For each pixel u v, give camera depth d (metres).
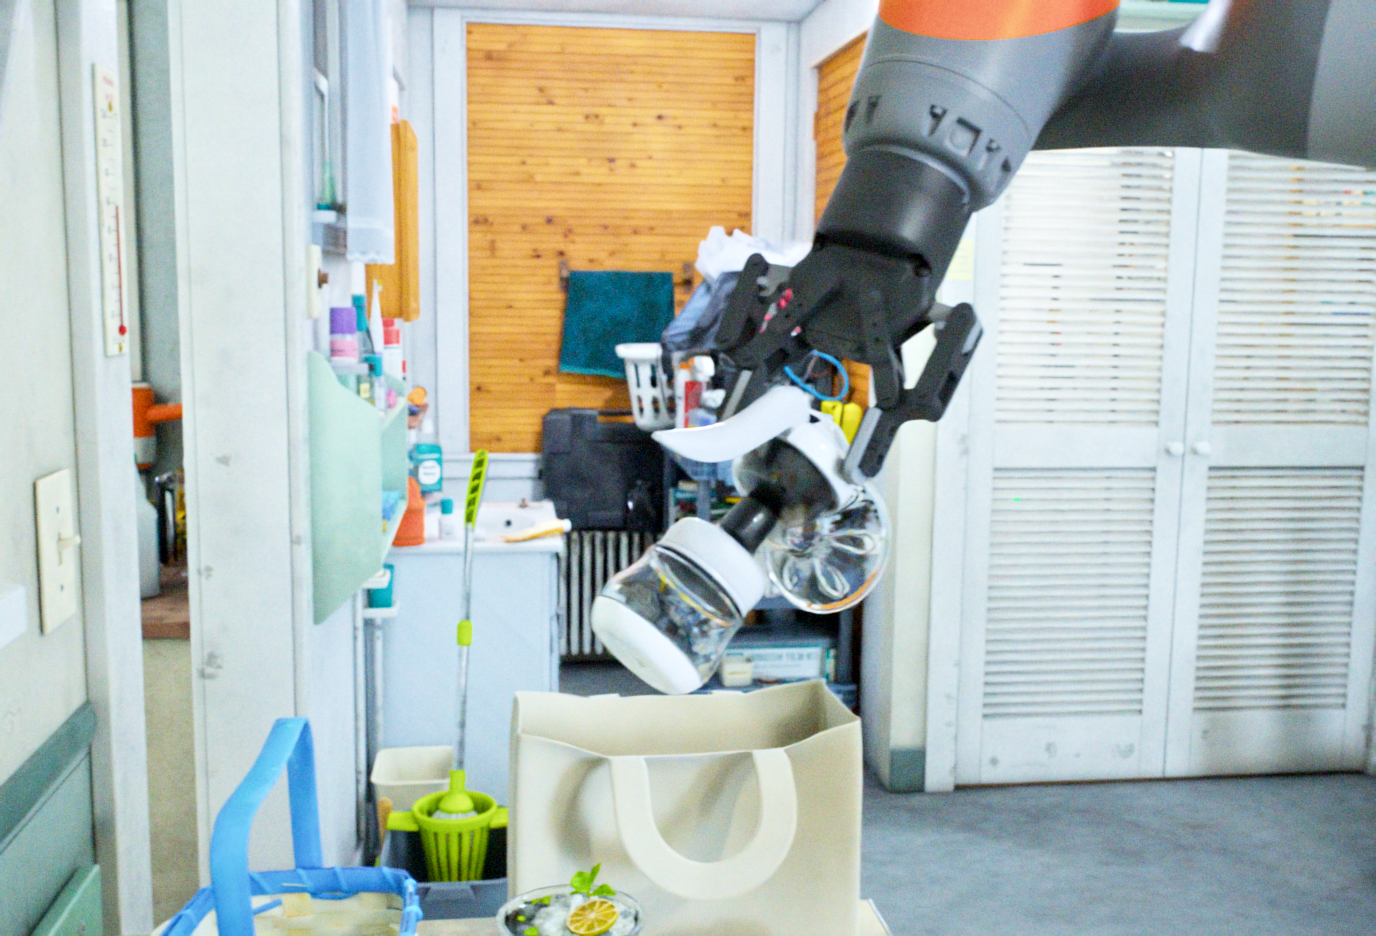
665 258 5.123
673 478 4.916
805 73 4.974
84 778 1.125
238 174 2.141
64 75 1.066
